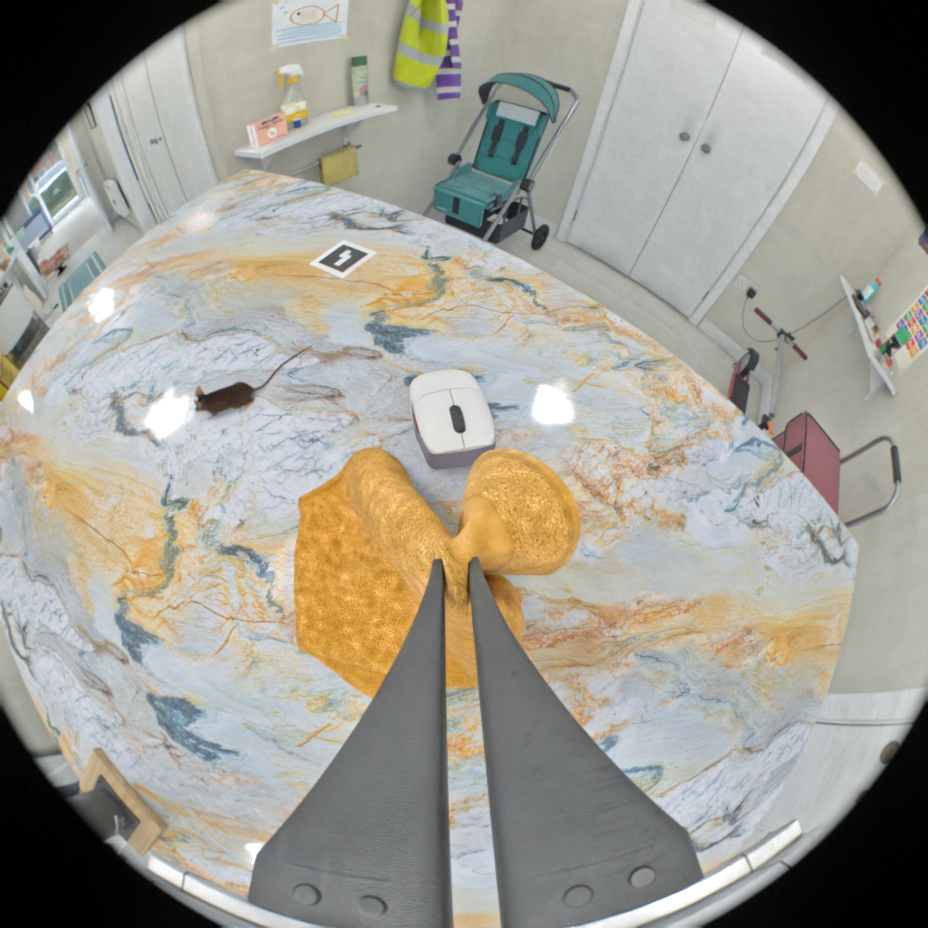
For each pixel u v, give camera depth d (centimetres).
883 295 64.1
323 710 26.2
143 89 40.3
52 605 23.3
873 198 43.8
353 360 40.0
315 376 38.9
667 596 32.7
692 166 108.7
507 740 5.7
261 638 28.1
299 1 29.9
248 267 45.9
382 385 39.0
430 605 9.9
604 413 40.2
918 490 37.5
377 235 49.9
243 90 51.0
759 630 31.4
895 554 40.2
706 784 23.7
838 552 36.1
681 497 37.1
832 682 41.3
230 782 21.2
